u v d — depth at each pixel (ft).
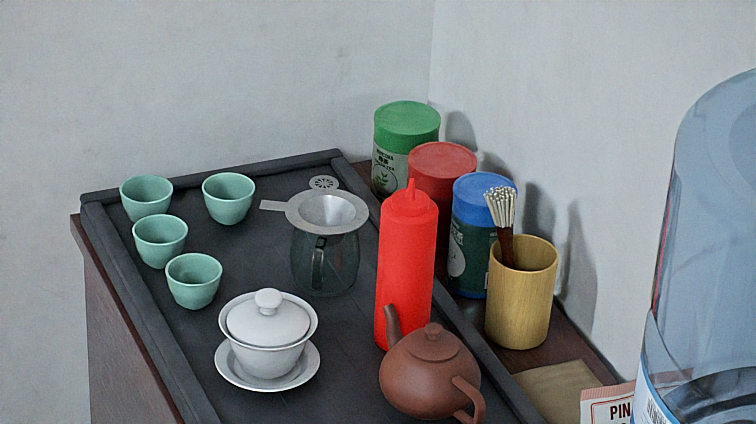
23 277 7.249
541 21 6.511
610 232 6.324
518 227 6.985
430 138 7.026
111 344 6.935
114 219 6.830
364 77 7.374
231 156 7.327
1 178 6.975
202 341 6.261
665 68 5.799
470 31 7.062
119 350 6.829
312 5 7.103
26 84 6.806
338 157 7.189
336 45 7.243
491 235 6.555
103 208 6.828
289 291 6.515
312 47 7.204
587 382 6.307
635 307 6.257
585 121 6.345
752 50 5.338
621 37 6.016
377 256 6.714
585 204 6.455
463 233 6.576
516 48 6.729
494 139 7.039
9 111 6.838
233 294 6.486
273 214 6.904
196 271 6.466
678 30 5.688
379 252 6.102
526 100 6.730
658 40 5.807
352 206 6.453
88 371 7.410
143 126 7.096
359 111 7.453
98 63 6.876
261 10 7.027
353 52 7.291
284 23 7.097
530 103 6.705
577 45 6.300
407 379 5.869
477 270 6.633
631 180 6.125
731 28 5.418
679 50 5.703
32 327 7.391
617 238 6.286
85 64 6.857
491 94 6.992
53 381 7.574
